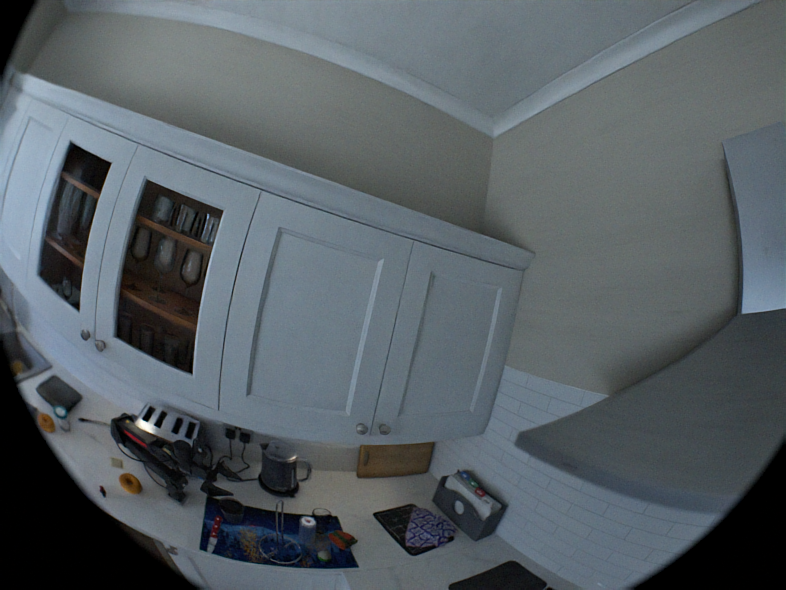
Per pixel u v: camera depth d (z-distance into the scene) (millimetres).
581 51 902
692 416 150
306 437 612
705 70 446
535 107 1305
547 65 1054
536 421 713
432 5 907
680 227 529
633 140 749
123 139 494
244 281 647
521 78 1189
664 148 622
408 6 931
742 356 149
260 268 676
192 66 901
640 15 594
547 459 257
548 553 272
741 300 236
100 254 414
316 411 652
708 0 318
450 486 746
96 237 412
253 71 1054
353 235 815
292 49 1159
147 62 765
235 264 644
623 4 594
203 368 528
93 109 397
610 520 238
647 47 677
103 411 324
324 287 756
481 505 579
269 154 1050
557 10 761
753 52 227
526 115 1371
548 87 1171
